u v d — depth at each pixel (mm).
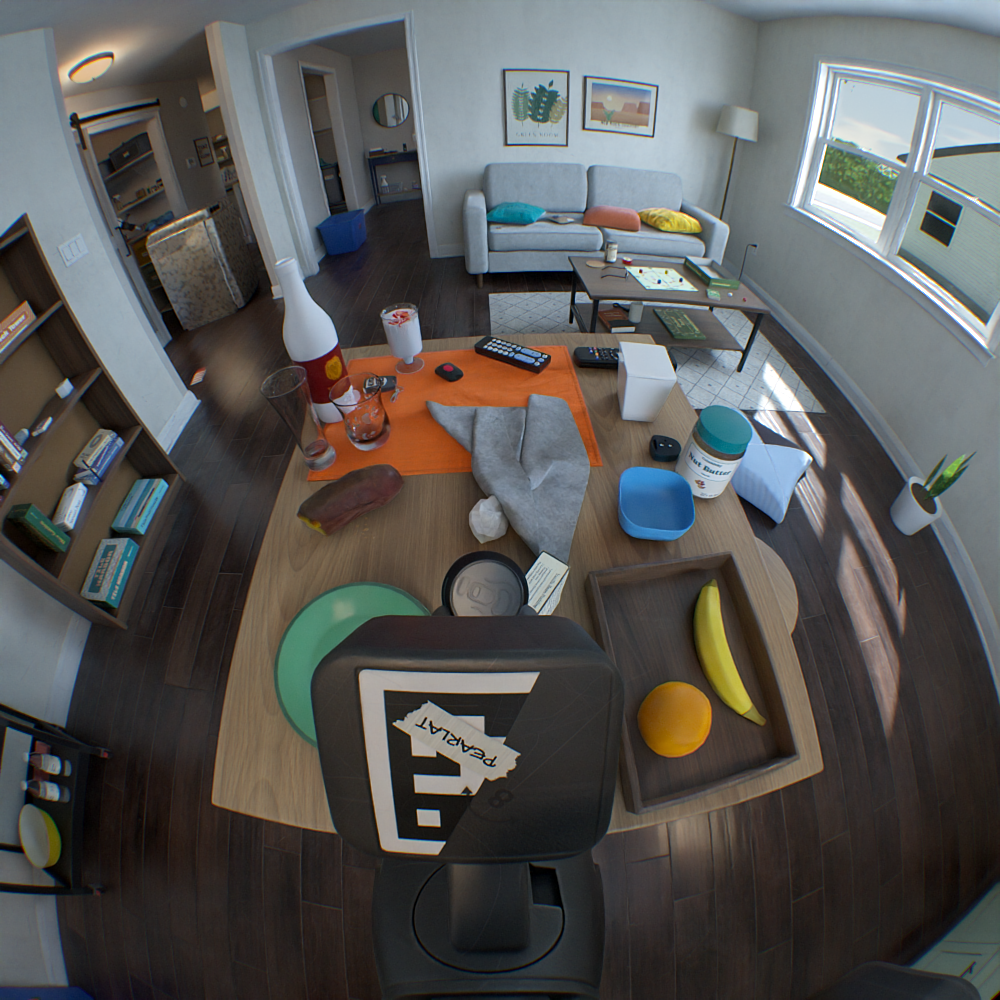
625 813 301
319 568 484
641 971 515
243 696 378
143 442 1390
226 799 300
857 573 1192
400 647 60
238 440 1782
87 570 1165
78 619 1075
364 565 486
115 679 1015
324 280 3039
